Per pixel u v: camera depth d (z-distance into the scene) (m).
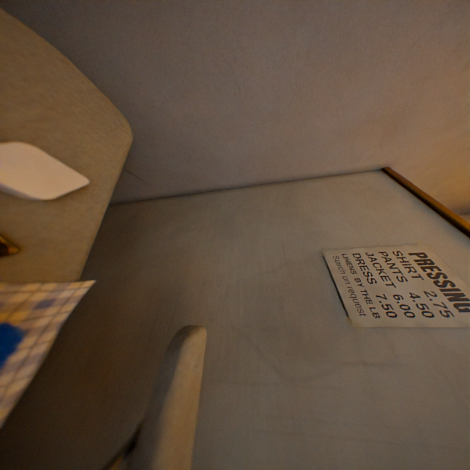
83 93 0.210
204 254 0.430
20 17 0.208
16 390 0.122
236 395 0.235
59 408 0.259
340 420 0.203
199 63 0.260
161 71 0.268
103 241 0.545
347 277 0.322
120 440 0.223
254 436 0.206
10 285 0.128
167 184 0.593
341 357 0.244
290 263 0.368
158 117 0.345
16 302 0.129
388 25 0.229
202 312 0.325
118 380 0.271
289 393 0.227
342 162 0.516
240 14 0.213
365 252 0.352
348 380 0.226
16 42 0.156
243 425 0.214
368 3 0.209
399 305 0.274
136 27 0.220
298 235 0.420
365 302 0.286
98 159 0.215
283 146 0.440
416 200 0.435
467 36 0.244
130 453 0.128
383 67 0.277
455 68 0.283
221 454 0.201
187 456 0.142
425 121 0.384
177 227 0.529
